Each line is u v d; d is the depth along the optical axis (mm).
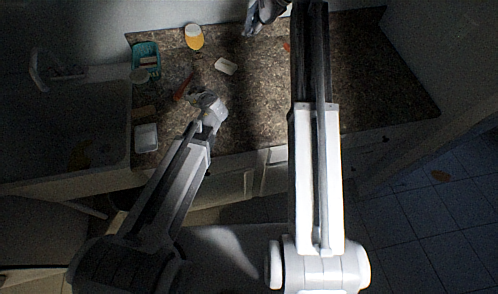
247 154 967
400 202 1755
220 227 587
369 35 1244
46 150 1205
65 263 1338
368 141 1125
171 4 983
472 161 1940
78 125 1307
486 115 849
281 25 1162
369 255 1576
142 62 1079
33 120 1168
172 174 505
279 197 1745
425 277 1528
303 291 388
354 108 1009
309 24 469
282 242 420
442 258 1585
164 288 377
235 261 549
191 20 1061
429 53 1030
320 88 411
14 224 1084
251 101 1008
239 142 912
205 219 1653
